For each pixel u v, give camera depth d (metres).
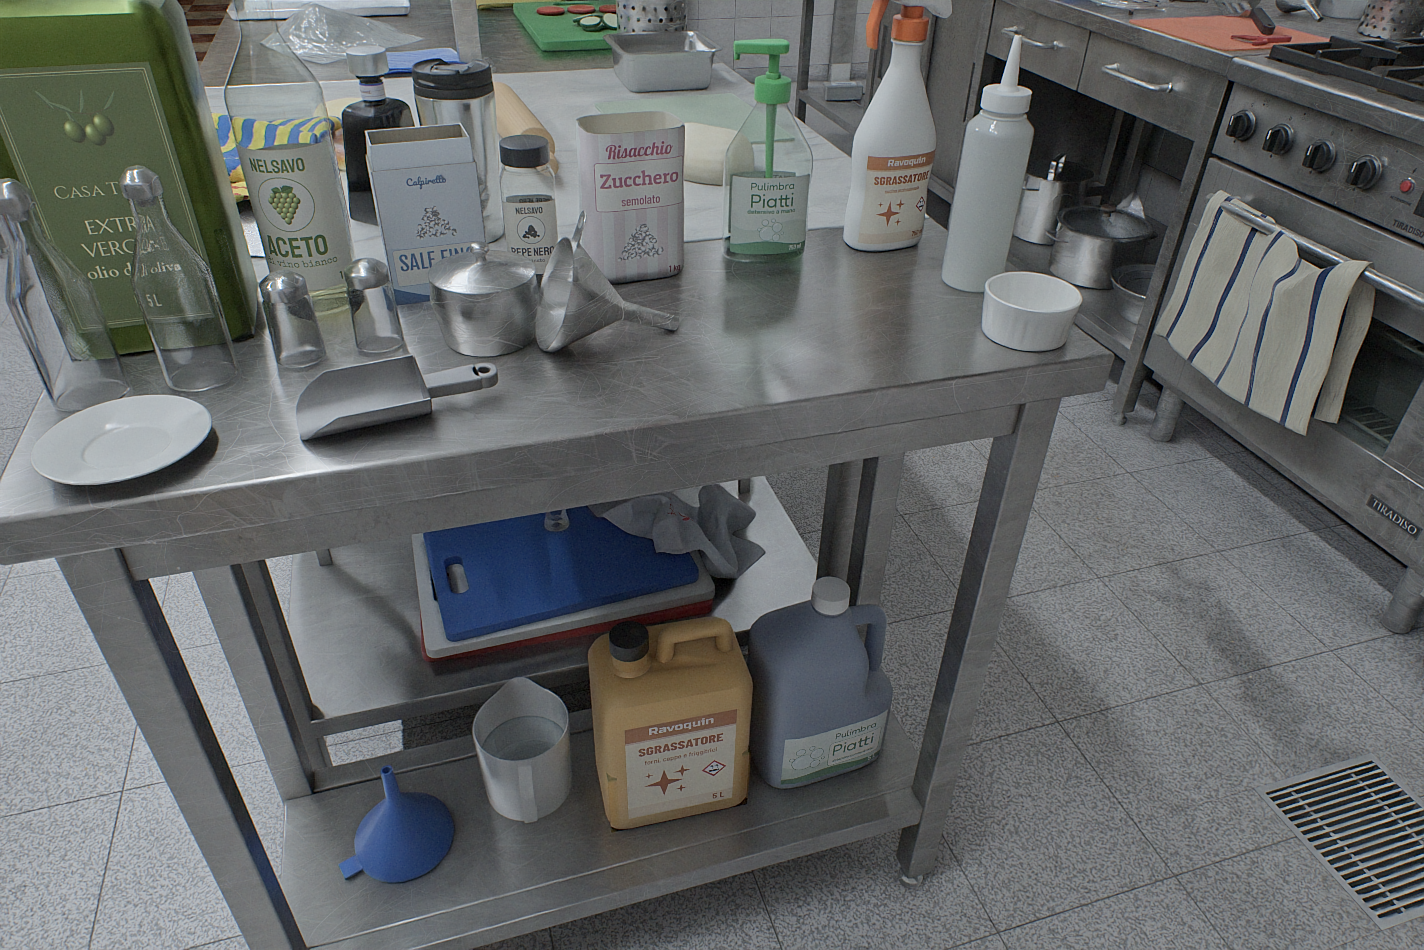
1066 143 3.168
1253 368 1.890
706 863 1.210
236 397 0.770
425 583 1.509
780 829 1.253
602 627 1.475
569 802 1.278
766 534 1.686
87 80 0.697
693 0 4.900
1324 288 1.715
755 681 1.250
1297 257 1.757
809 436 0.810
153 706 0.799
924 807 1.281
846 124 3.824
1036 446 0.946
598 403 0.775
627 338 0.868
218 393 0.774
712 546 1.560
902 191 1.009
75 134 0.713
